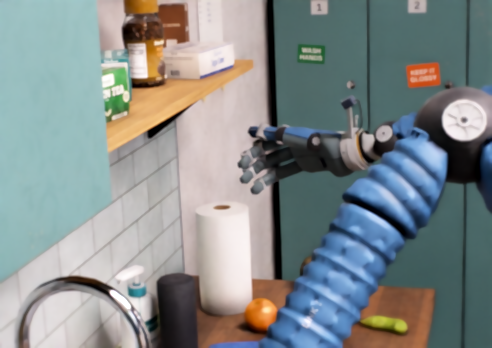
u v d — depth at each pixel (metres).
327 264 1.031
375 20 3.036
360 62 3.082
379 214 1.036
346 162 1.972
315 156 2.051
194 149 2.463
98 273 1.871
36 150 0.922
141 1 1.766
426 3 2.982
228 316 2.103
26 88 0.900
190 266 2.455
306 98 3.158
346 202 1.094
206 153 2.563
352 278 1.023
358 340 1.953
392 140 1.917
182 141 2.369
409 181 1.035
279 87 3.174
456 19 2.970
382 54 3.057
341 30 3.073
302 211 3.259
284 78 3.162
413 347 1.910
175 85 1.820
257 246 3.126
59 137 0.969
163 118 1.585
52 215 0.959
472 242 3.129
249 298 2.131
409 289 2.213
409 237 1.072
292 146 2.042
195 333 1.779
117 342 1.974
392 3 3.009
